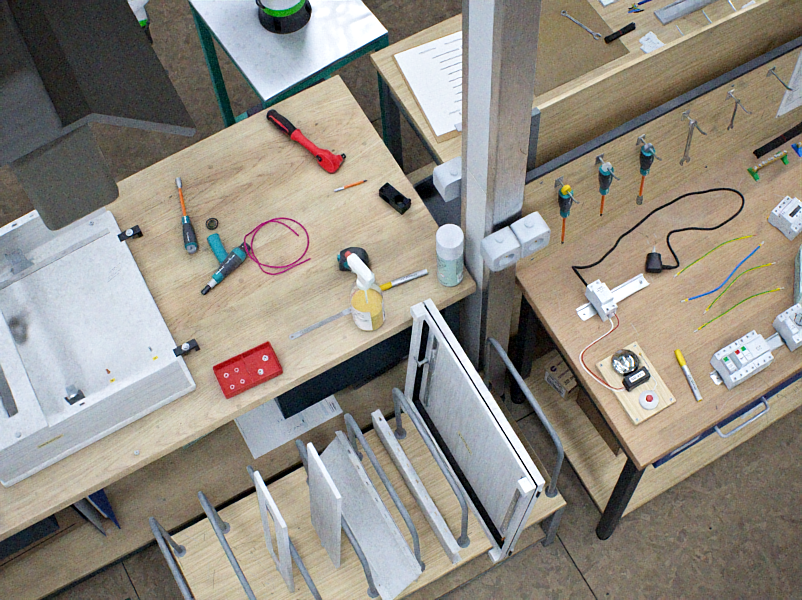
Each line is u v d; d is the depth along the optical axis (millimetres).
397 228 2966
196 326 2871
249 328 2863
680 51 2585
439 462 2771
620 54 3151
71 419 2605
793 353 2781
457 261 2777
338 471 3099
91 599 3441
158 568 3478
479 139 2357
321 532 2989
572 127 2624
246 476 3358
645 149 2622
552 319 2850
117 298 2890
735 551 3421
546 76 3127
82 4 465
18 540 2934
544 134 2584
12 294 2909
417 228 2963
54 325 2865
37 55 432
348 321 2860
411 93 3118
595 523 3484
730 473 3529
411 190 3013
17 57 380
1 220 4042
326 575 3031
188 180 3057
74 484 2705
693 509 3486
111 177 455
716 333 2814
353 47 3213
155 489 3351
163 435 2751
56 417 2590
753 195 2978
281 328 2859
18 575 3249
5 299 2904
